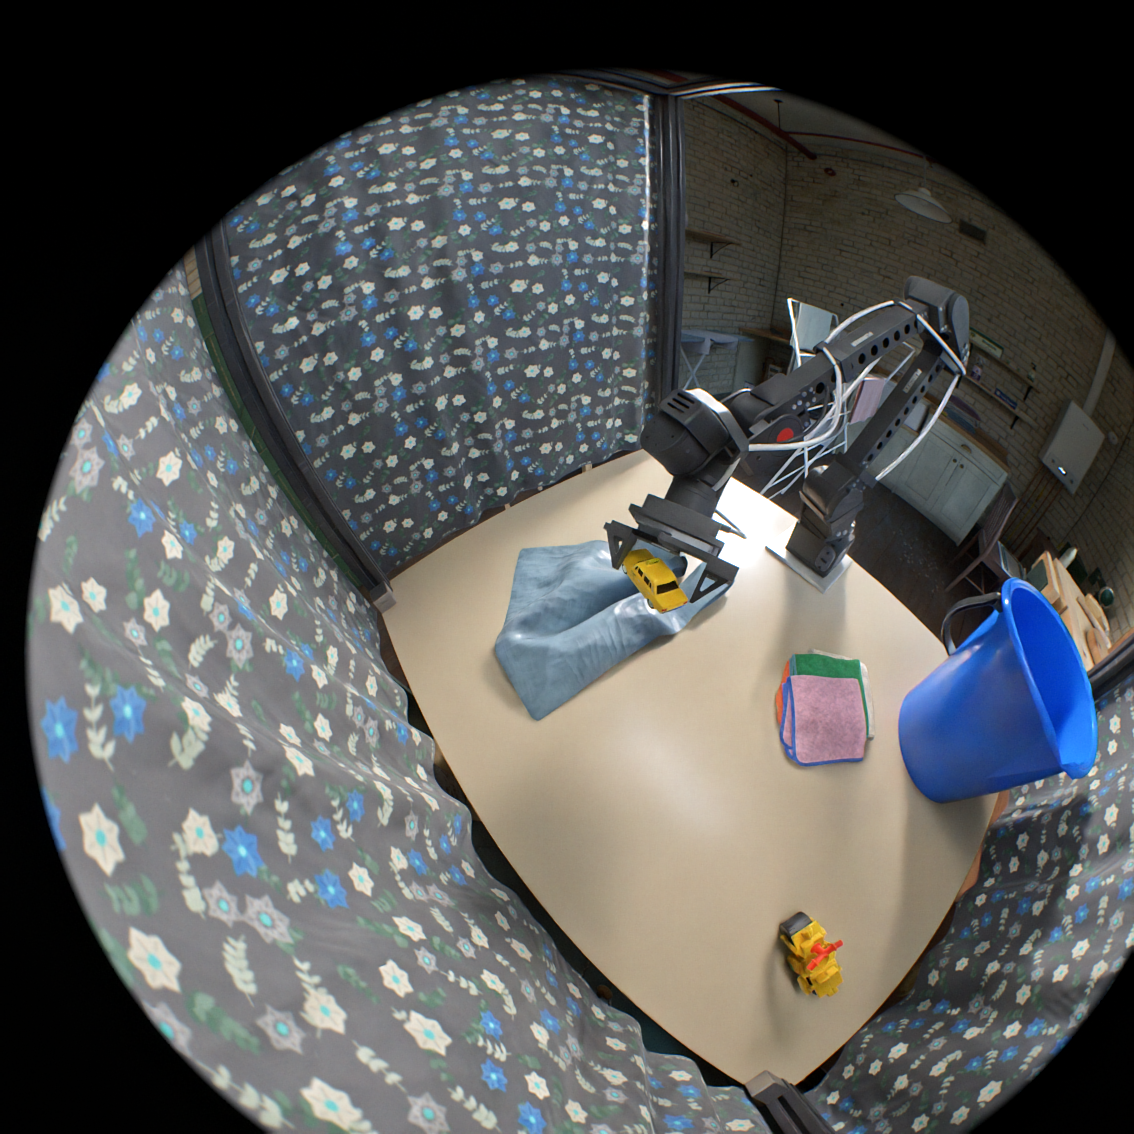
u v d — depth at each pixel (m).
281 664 0.182
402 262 0.184
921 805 0.353
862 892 0.308
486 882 0.319
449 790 0.915
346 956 0.088
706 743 0.426
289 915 0.080
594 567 0.518
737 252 1.353
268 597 0.203
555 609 0.492
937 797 0.337
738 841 0.363
